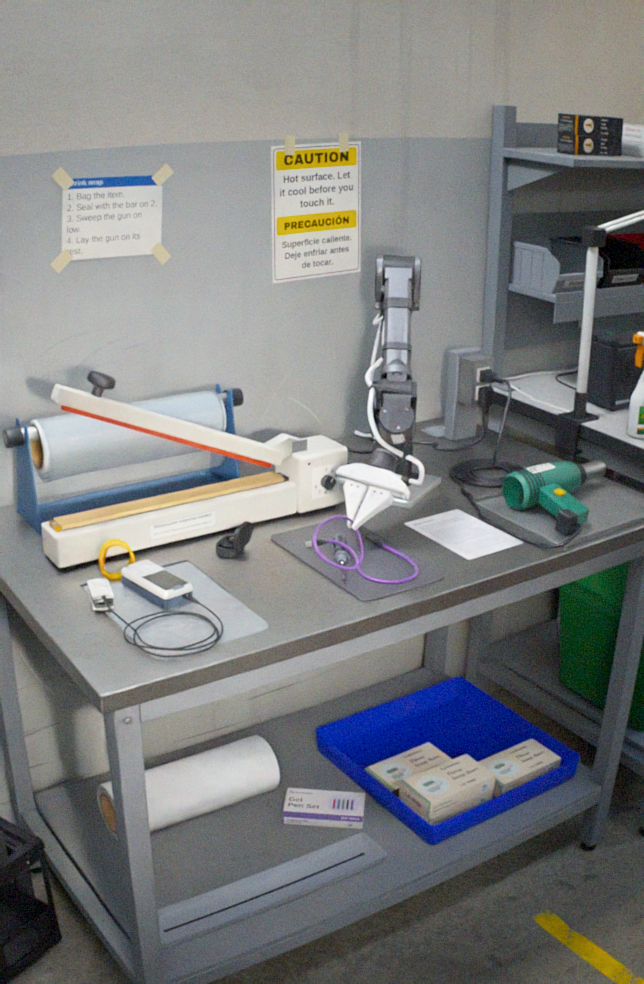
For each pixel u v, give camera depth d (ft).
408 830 6.983
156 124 6.364
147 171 6.437
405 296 6.500
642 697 7.911
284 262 7.176
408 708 8.268
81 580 5.676
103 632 5.164
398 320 6.433
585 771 7.634
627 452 7.216
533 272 7.988
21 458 6.225
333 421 7.823
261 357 7.319
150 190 6.484
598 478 7.193
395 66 7.158
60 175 6.132
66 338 6.498
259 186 6.895
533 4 7.635
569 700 8.487
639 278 8.349
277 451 6.382
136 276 6.626
